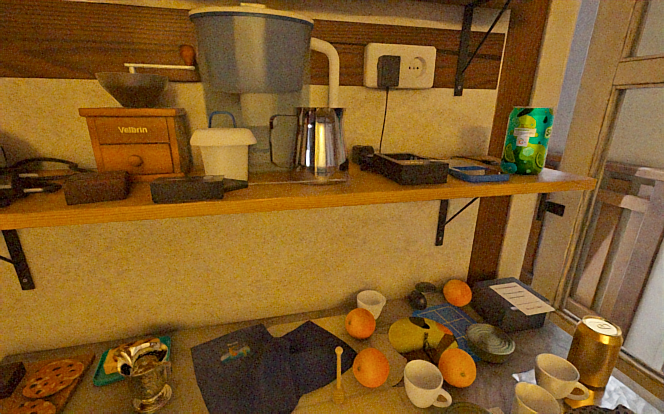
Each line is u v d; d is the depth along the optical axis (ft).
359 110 2.164
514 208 2.716
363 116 2.183
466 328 2.366
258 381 1.761
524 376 1.960
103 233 2.006
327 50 1.753
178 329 2.340
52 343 2.143
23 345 2.100
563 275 2.672
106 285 2.112
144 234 2.070
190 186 1.220
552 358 1.891
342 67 2.044
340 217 2.380
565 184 1.656
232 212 1.270
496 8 2.160
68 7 1.624
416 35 2.096
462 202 2.611
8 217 1.085
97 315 2.159
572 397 1.762
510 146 1.776
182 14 1.750
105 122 1.423
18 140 1.749
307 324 2.364
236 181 1.302
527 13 2.238
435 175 1.522
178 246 2.149
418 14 2.063
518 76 2.374
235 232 2.216
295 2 1.870
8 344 2.075
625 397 1.824
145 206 1.184
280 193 1.365
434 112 2.303
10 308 2.009
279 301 2.477
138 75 1.437
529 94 2.444
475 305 2.560
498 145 2.519
